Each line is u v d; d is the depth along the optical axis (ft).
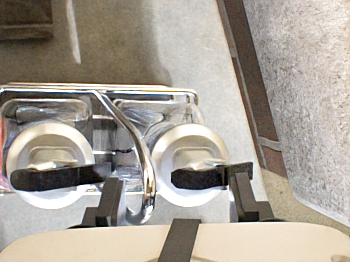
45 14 1.382
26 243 0.590
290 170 2.481
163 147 0.924
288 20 2.078
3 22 1.366
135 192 1.253
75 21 1.424
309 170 2.291
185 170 0.818
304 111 2.175
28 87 1.192
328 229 0.595
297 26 2.025
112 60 1.449
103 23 1.437
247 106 2.870
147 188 0.712
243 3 2.528
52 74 1.424
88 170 0.833
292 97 2.240
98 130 1.457
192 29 1.480
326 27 1.867
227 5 2.720
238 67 2.827
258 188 1.551
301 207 4.431
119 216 0.768
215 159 0.866
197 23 1.481
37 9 1.377
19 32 1.376
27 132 0.888
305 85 2.102
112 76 1.452
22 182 0.777
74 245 0.579
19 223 1.440
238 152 1.532
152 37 1.463
